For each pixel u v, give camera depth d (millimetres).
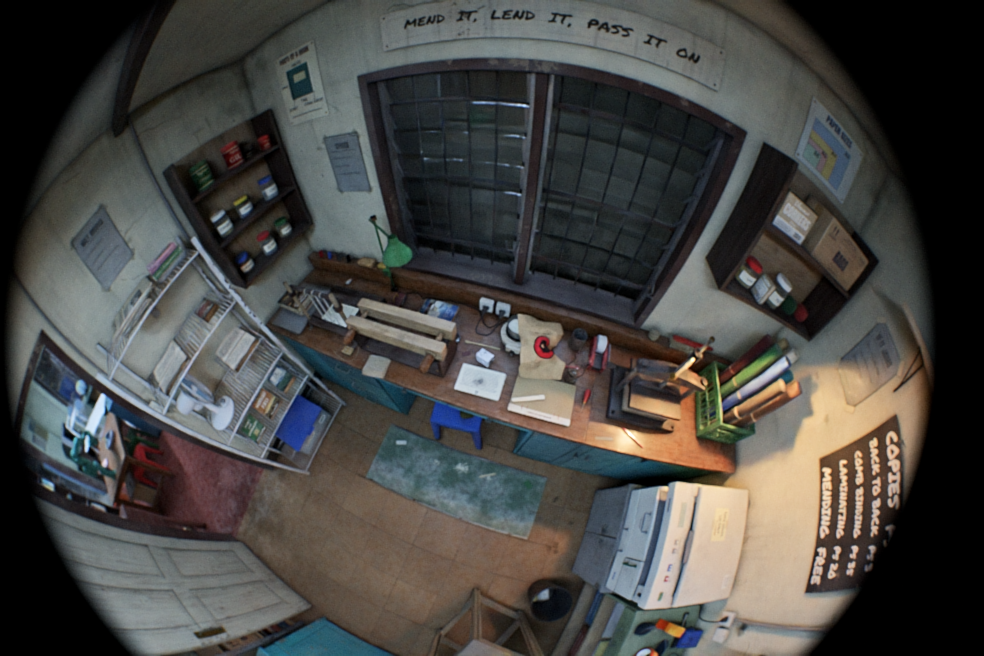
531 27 379
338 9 345
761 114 244
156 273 522
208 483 1474
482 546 1418
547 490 1625
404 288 1556
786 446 529
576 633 903
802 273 490
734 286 646
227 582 677
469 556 1378
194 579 471
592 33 336
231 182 870
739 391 785
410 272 1468
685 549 577
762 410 669
